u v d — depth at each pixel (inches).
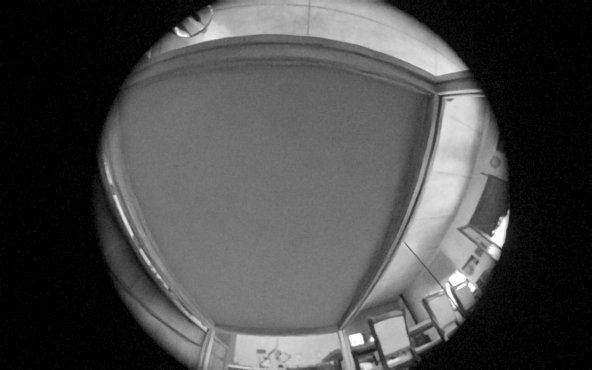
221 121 12.02
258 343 145.72
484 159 89.65
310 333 31.69
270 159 13.94
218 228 16.83
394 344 32.00
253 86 11.05
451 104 76.98
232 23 51.79
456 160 97.72
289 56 8.86
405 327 36.48
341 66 10.18
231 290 22.76
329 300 26.23
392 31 56.74
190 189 14.46
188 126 11.78
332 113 12.55
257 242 18.11
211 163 13.55
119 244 16.54
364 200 16.68
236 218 16.40
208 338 26.48
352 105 12.31
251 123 12.40
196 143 12.56
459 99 74.66
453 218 128.54
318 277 22.21
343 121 12.90
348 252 20.19
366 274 23.28
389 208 17.52
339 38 60.73
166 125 11.35
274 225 17.16
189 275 20.76
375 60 9.35
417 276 171.92
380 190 16.29
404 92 11.77
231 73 10.32
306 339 156.81
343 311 29.74
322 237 18.51
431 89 9.91
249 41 7.95
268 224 17.04
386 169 15.24
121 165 11.42
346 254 20.34
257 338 152.20
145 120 10.66
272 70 10.60
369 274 22.59
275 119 12.45
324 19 54.98
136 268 19.67
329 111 12.46
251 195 15.34
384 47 62.41
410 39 58.08
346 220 17.67
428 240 137.34
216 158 13.40
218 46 7.83
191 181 14.10
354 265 21.70
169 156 12.69
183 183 14.09
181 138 12.14
